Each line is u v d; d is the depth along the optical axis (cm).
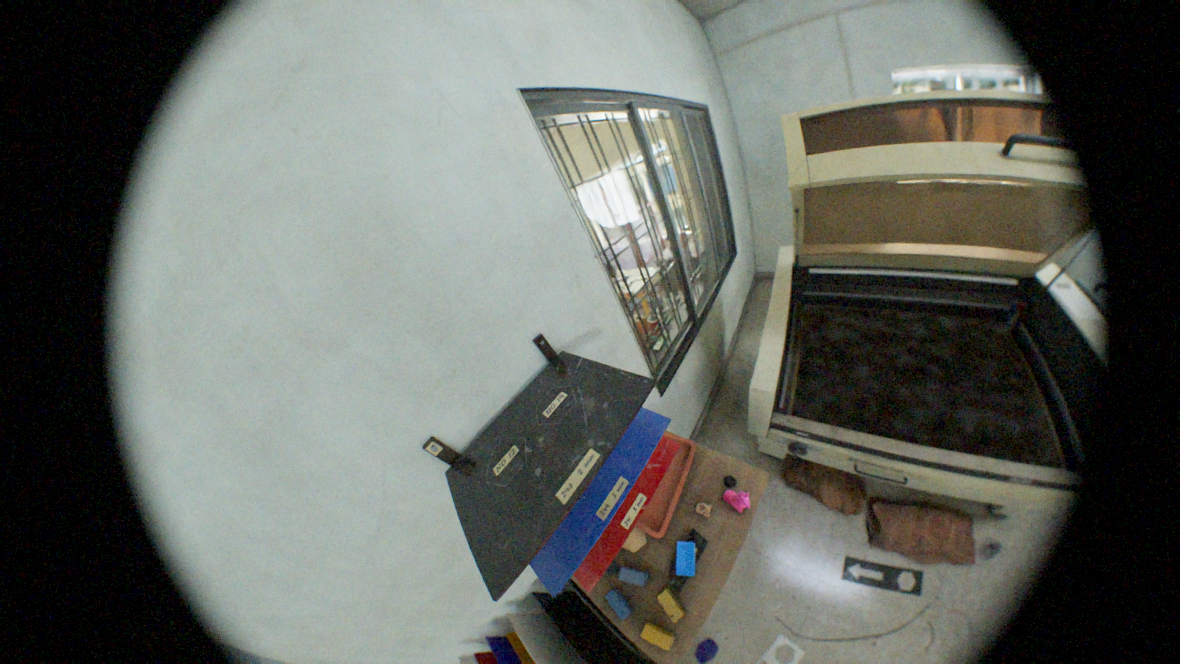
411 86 26.5
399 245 32.5
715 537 51.9
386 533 31.0
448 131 34.0
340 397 27.3
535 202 50.6
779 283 109.9
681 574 45.5
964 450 33.4
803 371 96.7
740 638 57.6
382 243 30.4
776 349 81.7
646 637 35.3
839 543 69.3
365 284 29.4
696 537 53.7
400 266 33.2
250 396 16.2
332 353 26.3
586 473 29.0
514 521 26.4
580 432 35.2
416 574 34.0
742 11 99.6
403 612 29.5
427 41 24.8
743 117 169.1
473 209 40.9
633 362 87.3
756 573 78.9
